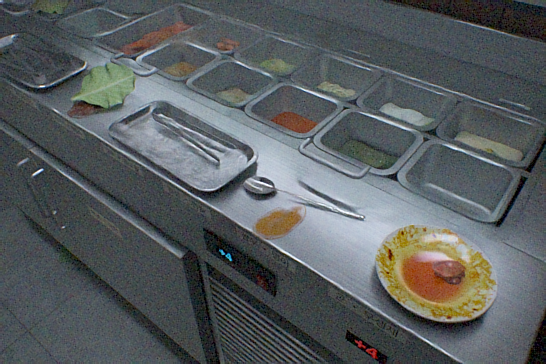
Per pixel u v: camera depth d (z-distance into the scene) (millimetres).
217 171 793
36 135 1160
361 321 650
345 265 643
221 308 997
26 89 1008
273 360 966
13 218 1865
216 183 770
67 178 1111
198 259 974
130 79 970
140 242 1026
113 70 980
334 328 713
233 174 763
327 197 744
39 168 1228
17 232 1809
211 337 1199
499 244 668
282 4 1323
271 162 812
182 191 765
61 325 1505
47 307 1556
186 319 1131
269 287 774
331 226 697
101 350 1439
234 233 728
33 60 1103
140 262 1114
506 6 979
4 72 1033
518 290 610
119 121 883
